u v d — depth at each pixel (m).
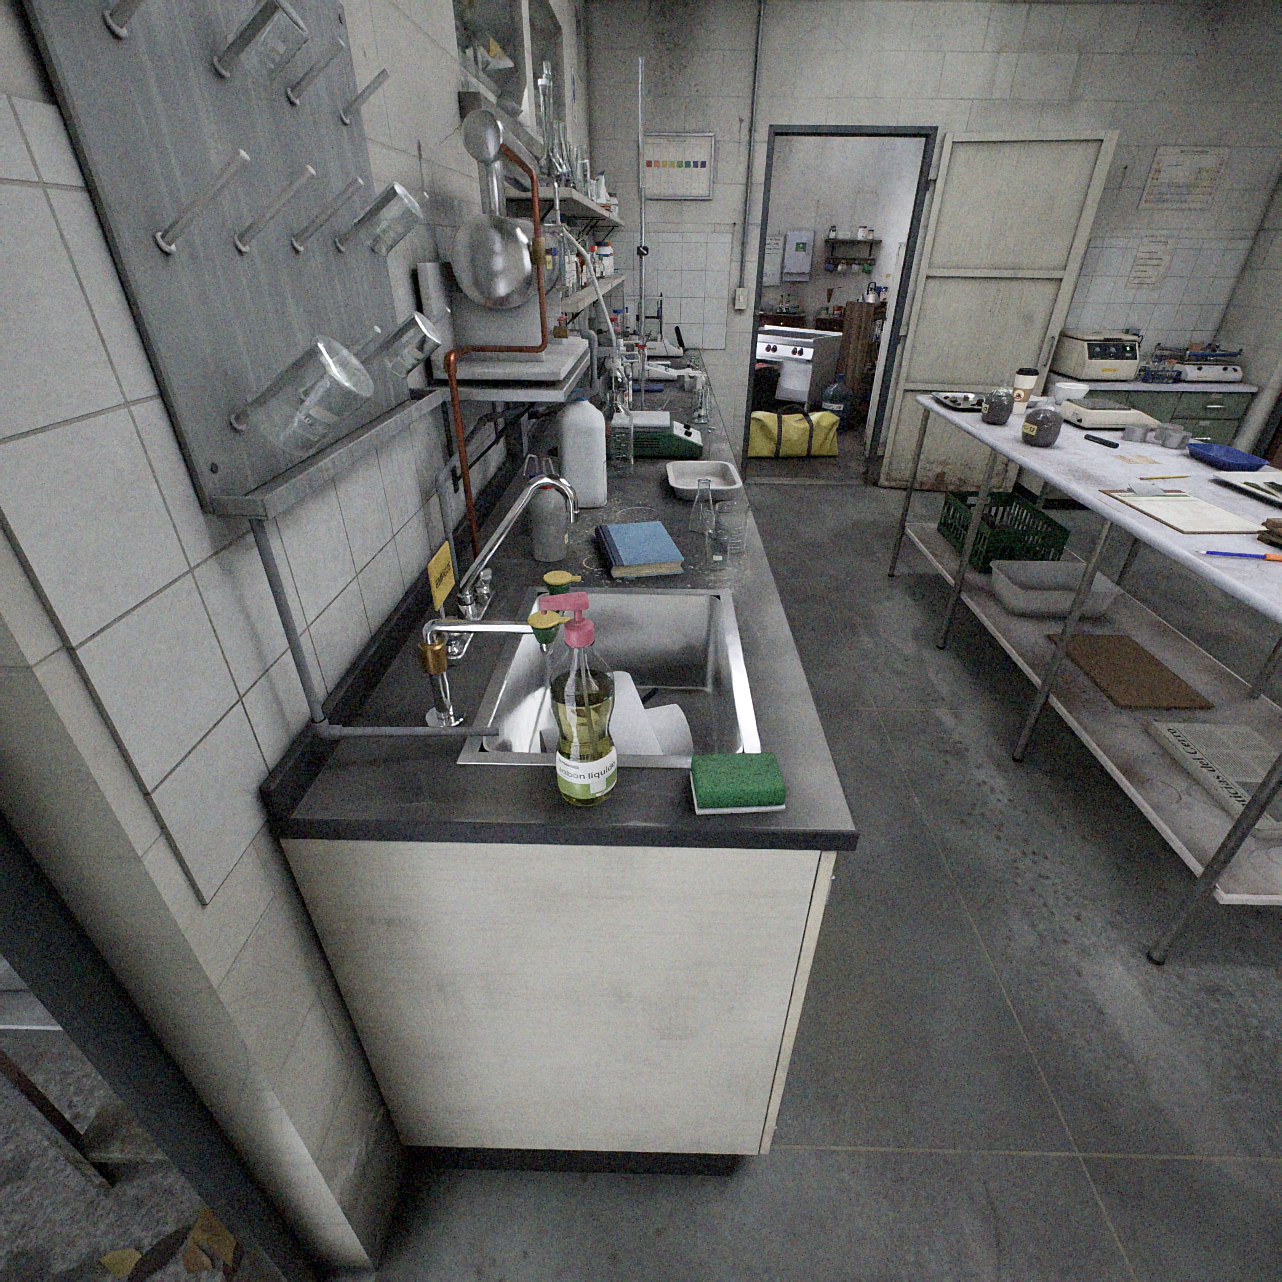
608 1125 1.098
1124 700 1.981
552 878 0.781
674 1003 0.911
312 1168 0.878
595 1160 1.167
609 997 0.906
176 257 0.570
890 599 3.172
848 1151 1.226
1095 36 3.464
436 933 0.840
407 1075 1.025
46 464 0.466
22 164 0.445
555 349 1.446
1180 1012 1.457
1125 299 4.085
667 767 0.819
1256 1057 1.377
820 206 7.286
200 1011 0.687
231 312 0.644
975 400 2.858
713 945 0.842
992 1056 1.373
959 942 1.599
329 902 0.812
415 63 1.146
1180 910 1.474
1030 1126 1.264
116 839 0.554
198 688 0.625
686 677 1.324
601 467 1.585
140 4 0.495
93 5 0.484
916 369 4.263
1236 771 1.691
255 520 0.639
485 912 0.816
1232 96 3.579
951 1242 1.115
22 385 0.448
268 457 0.709
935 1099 1.302
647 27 3.478
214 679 0.647
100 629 0.514
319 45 0.797
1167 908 1.689
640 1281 1.068
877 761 2.163
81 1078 1.319
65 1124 1.106
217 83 0.618
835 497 4.474
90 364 0.500
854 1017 1.440
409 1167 1.197
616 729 0.881
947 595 3.215
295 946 0.813
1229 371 3.901
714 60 3.542
